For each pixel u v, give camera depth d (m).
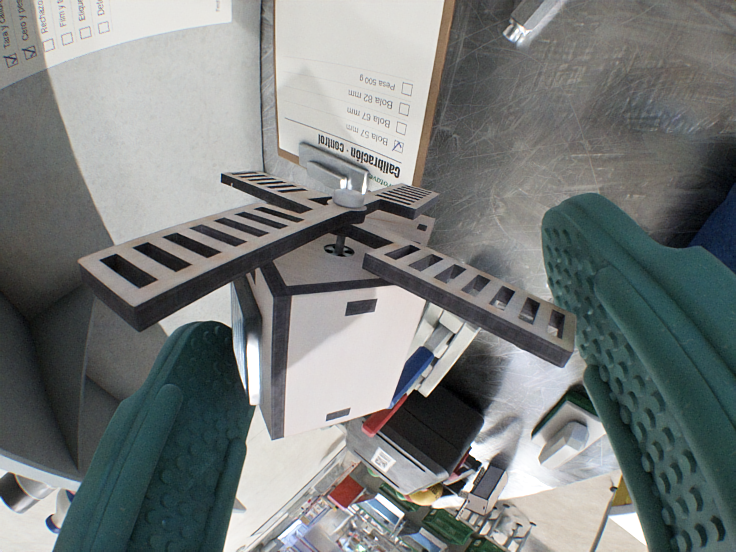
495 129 0.216
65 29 0.145
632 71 0.129
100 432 0.285
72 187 0.241
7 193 0.179
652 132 0.140
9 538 0.286
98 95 0.212
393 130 0.273
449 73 0.213
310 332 0.053
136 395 0.052
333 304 0.053
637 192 0.167
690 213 0.144
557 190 0.209
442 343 0.285
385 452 0.430
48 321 0.262
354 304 0.055
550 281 0.062
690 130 0.121
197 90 0.299
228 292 0.560
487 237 0.274
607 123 0.159
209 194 0.407
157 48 0.230
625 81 0.136
